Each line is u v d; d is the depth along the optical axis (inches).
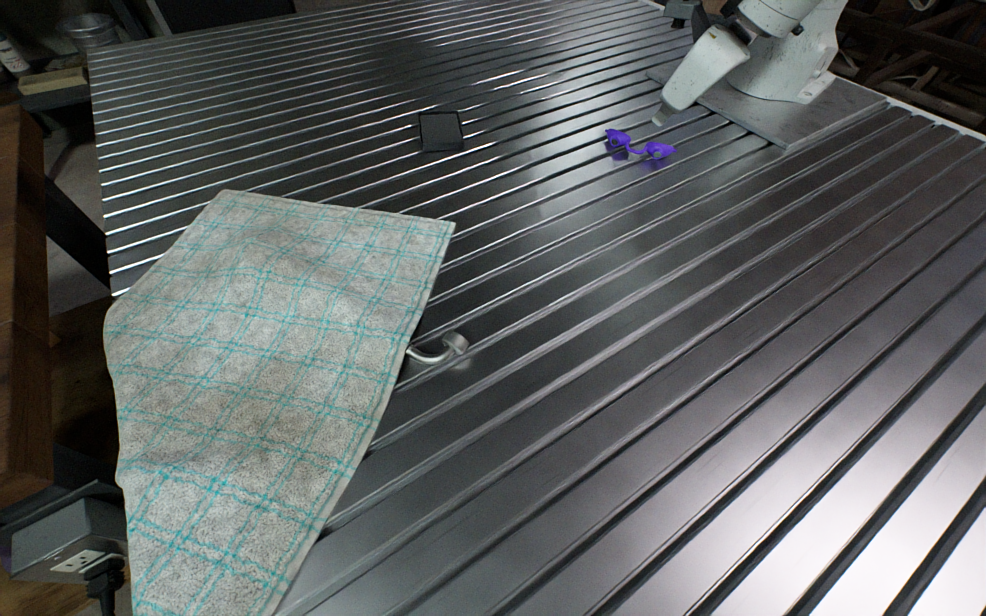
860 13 55.44
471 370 16.26
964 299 19.02
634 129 27.72
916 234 21.73
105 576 18.57
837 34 123.44
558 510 13.21
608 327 17.66
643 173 24.63
